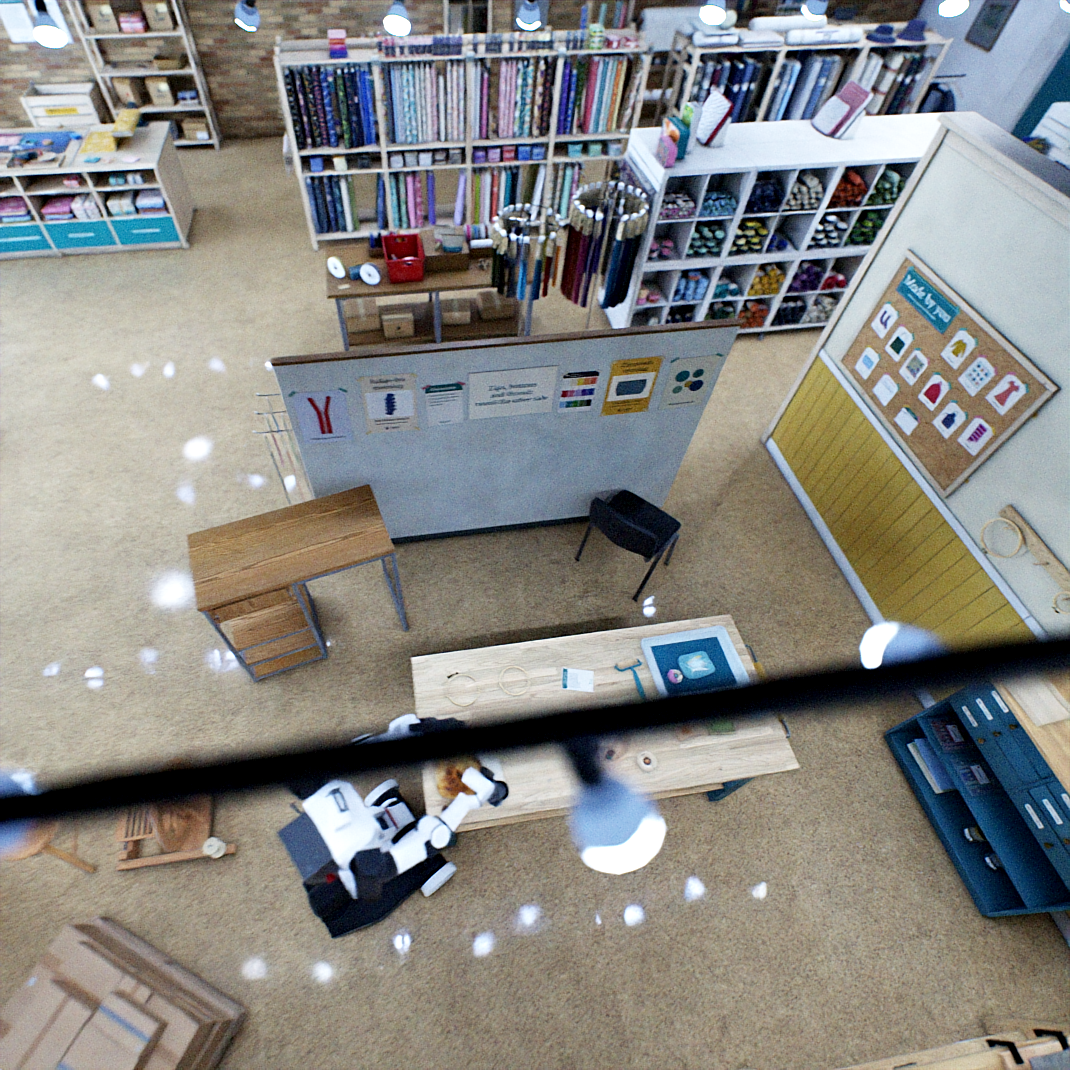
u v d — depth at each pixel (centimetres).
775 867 325.9
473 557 441.8
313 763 59.5
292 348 581.7
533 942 304.8
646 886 319.9
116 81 769.9
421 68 569.0
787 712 58.2
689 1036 284.0
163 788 57.8
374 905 298.9
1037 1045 222.7
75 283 641.5
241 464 492.7
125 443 505.0
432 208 673.7
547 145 658.7
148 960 289.0
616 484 428.8
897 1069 220.7
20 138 636.3
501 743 61.0
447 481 398.2
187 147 838.9
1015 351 297.8
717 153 471.1
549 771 271.3
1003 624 321.8
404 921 309.4
